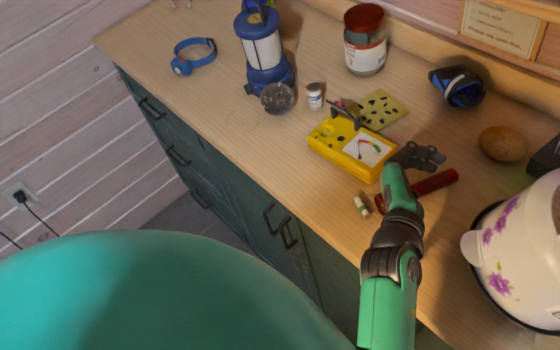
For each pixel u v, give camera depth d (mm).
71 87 1560
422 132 1017
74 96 1589
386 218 738
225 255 102
